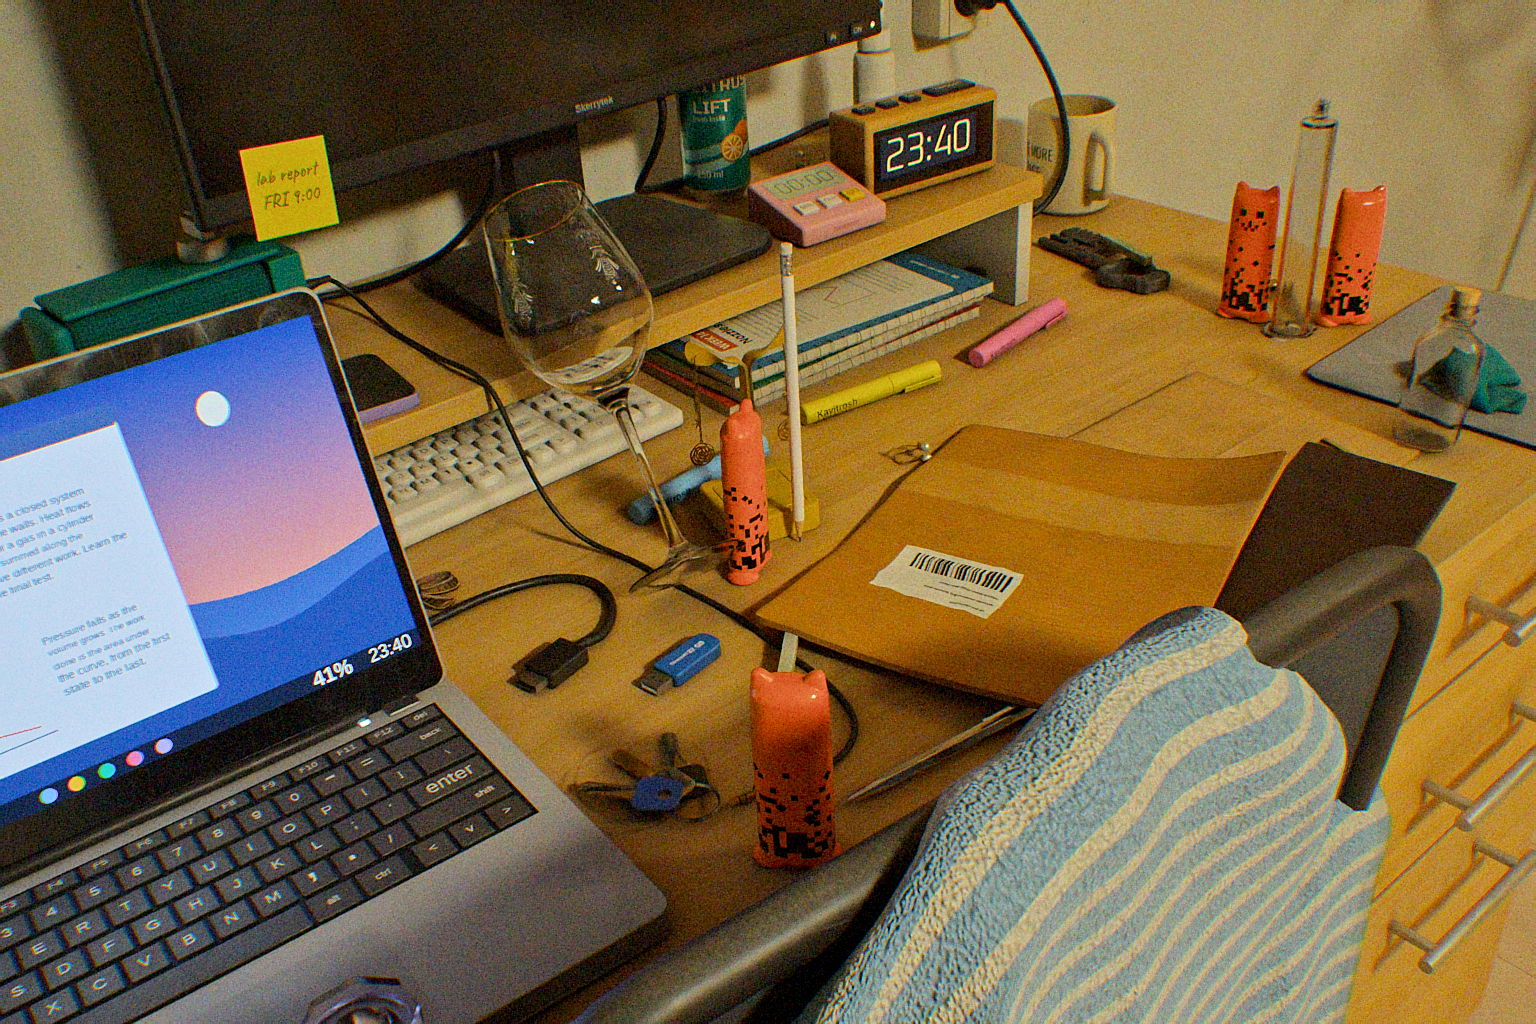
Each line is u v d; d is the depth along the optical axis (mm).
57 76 868
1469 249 2210
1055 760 448
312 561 720
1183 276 1204
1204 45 1589
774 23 1016
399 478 954
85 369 657
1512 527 878
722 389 1048
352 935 616
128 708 680
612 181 1153
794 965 413
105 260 925
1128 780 451
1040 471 928
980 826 426
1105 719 462
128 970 605
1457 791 1096
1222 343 1091
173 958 611
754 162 1196
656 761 725
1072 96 1350
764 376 1035
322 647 727
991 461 945
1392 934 1125
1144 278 1177
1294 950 643
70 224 903
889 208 1080
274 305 699
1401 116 1925
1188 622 507
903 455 976
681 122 1088
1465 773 1092
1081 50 1460
